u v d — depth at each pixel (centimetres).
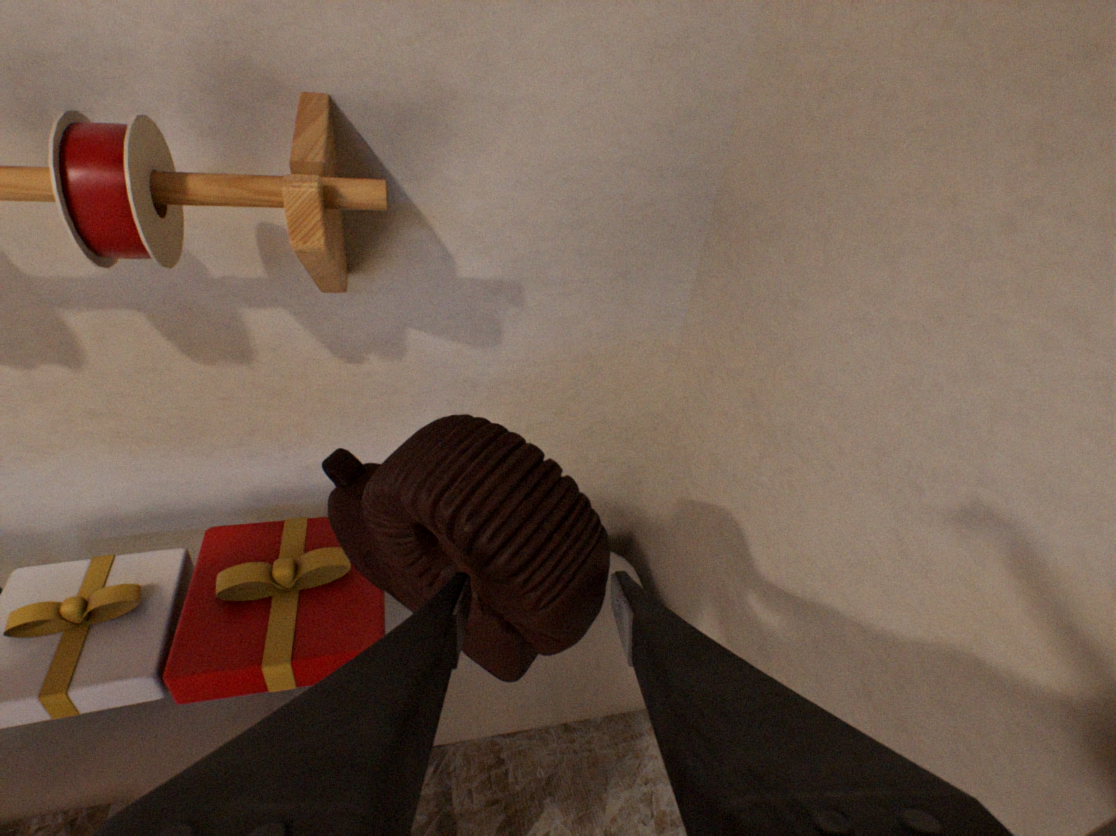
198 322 45.2
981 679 27.9
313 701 11.3
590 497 65.4
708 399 51.3
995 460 26.7
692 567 55.9
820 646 38.9
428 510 16.7
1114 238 21.8
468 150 42.3
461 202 44.3
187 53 35.8
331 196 32.1
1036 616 25.3
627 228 48.3
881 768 9.3
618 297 51.8
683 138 45.1
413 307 48.2
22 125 36.1
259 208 41.6
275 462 54.0
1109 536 22.5
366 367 50.4
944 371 28.9
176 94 36.9
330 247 33.5
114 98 36.3
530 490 17.1
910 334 30.7
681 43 41.3
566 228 47.2
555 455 60.8
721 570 50.7
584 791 46.5
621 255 49.5
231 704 49.5
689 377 54.4
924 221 29.5
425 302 48.2
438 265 46.7
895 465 32.1
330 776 9.0
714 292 49.3
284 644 43.1
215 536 50.3
